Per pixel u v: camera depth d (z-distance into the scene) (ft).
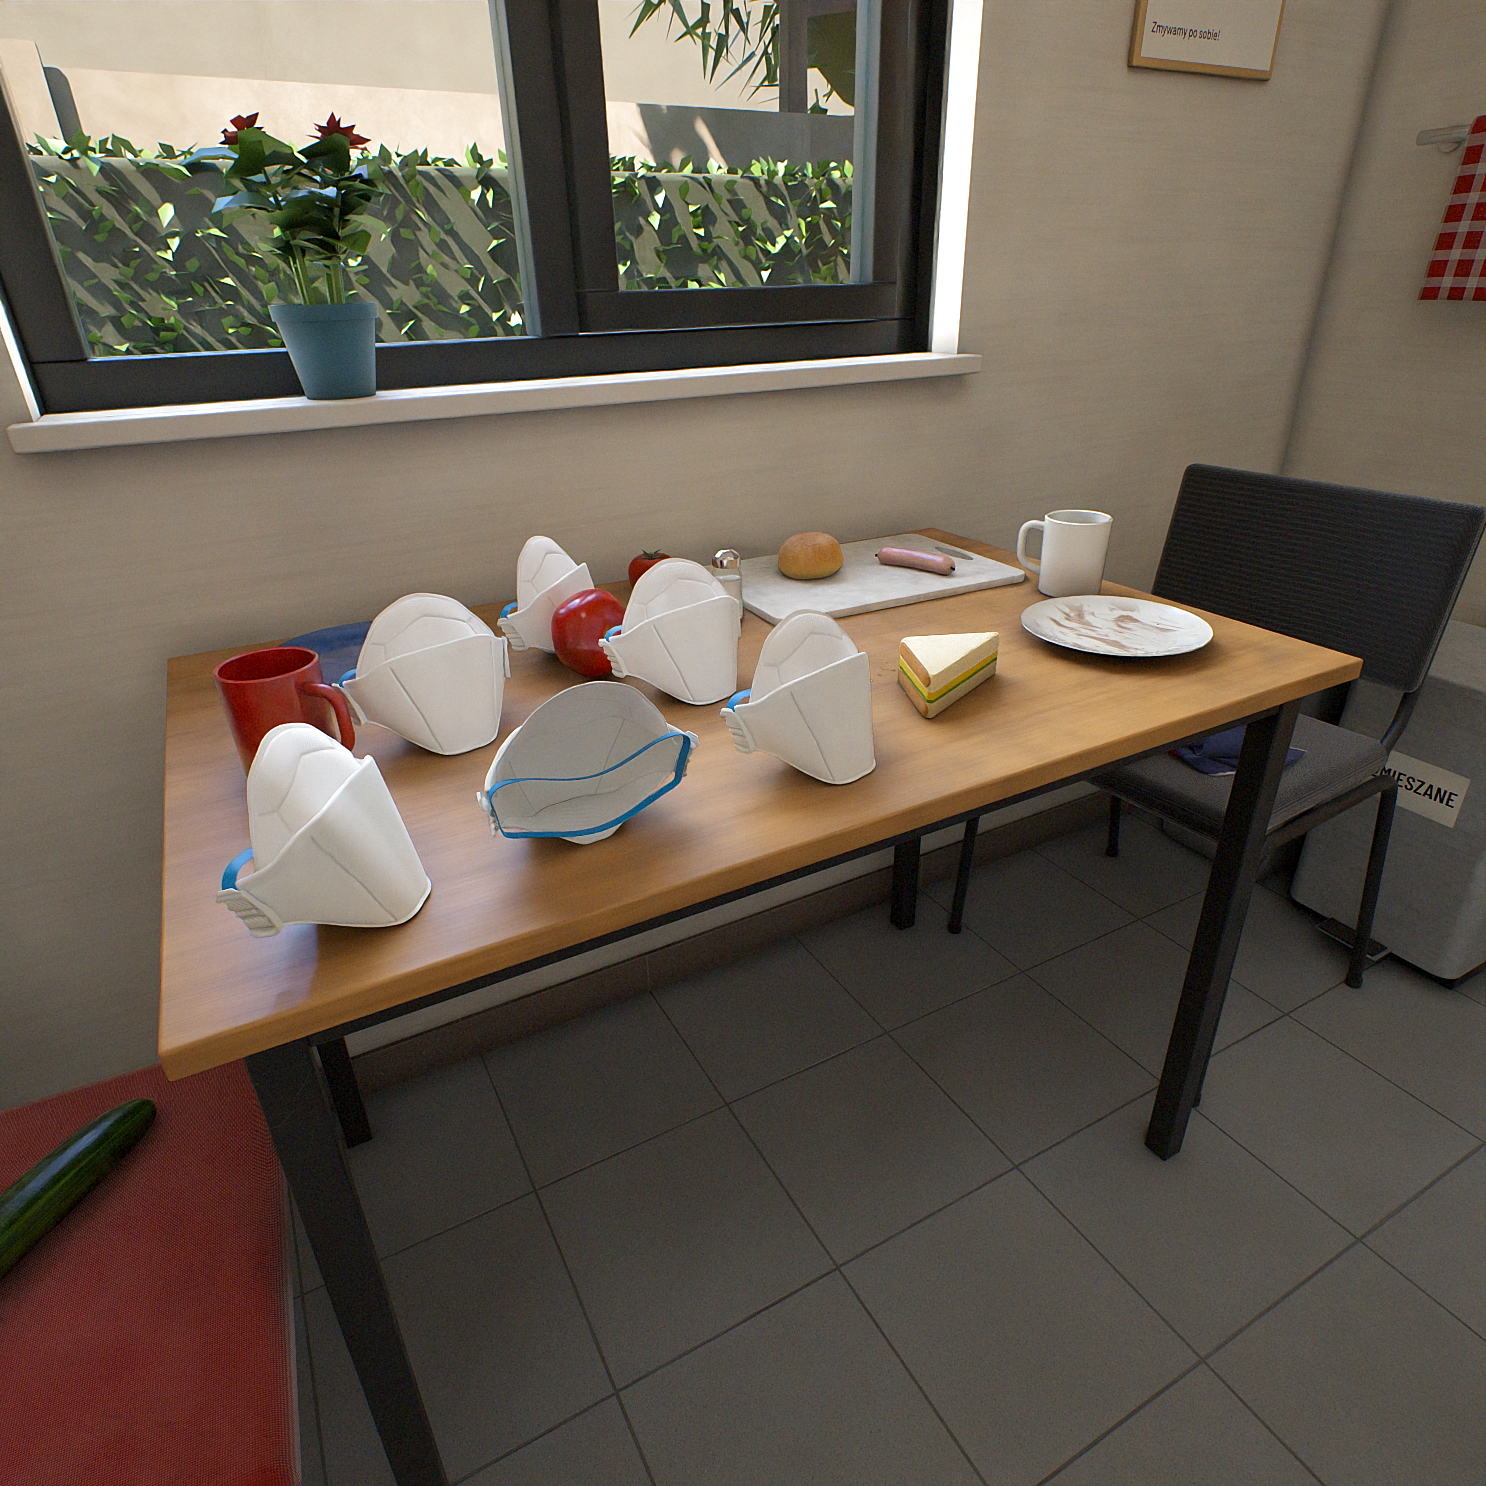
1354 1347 3.518
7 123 3.028
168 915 2.019
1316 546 4.663
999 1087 4.682
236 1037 1.708
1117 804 6.244
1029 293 4.809
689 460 4.259
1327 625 4.665
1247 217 5.334
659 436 4.146
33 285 3.210
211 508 3.424
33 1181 2.303
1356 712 5.216
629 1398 3.418
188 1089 2.758
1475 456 5.375
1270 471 6.330
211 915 2.015
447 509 3.829
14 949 3.681
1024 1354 3.524
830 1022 5.120
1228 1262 3.830
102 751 3.560
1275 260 5.576
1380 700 5.086
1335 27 5.106
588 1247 3.958
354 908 1.869
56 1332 2.119
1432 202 5.268
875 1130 4.465
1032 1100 4.604
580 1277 3.839
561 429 3.926
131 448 3.239
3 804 3.469
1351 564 4.541
